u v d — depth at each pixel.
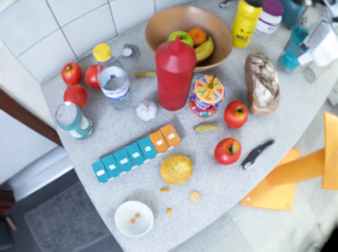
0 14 0.331
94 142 0.514
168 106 0.505
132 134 0.515
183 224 0.419
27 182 1.362
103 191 0.464
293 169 0.905
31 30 0.430
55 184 1.355
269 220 1.114
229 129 0.499
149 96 0.553
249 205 1.177
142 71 0.585
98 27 0.566
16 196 1.316
